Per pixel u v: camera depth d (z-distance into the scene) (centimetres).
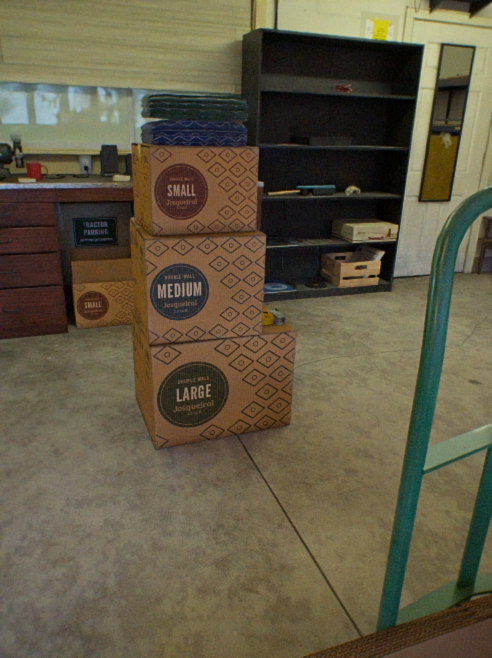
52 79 327.0
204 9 343.0
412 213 452.7
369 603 145.4
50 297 312.4
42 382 262.9
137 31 333.8
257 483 193.2
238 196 192.4
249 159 189.2
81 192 297.7
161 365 198.5
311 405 249.1
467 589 79.4
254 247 194.8
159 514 176.2
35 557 157.2
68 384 261.8
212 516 176.1
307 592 148.3
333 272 416.0
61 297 314.7
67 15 318.0
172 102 176.8
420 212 455.2
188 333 198.9
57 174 338.5
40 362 284.7
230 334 204.7
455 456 63.7
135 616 139.4
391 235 408.0
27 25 312.7
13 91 326.7
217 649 131.3
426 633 69.3
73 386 259.9
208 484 191.8
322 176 407.9
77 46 325.3
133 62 339.3
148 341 195.1
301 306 388.4
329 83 383.7
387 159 415.2
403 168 397.6
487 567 158.8
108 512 176.4
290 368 221.0
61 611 140.1
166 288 189.8
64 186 293.0
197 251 188.5
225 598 145.6
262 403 222.2
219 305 198.9
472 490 193.0
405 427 233.0
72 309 367.1
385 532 171.4
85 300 326.8
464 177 458.0
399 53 388.7
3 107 327.8
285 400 226.0
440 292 55.7
